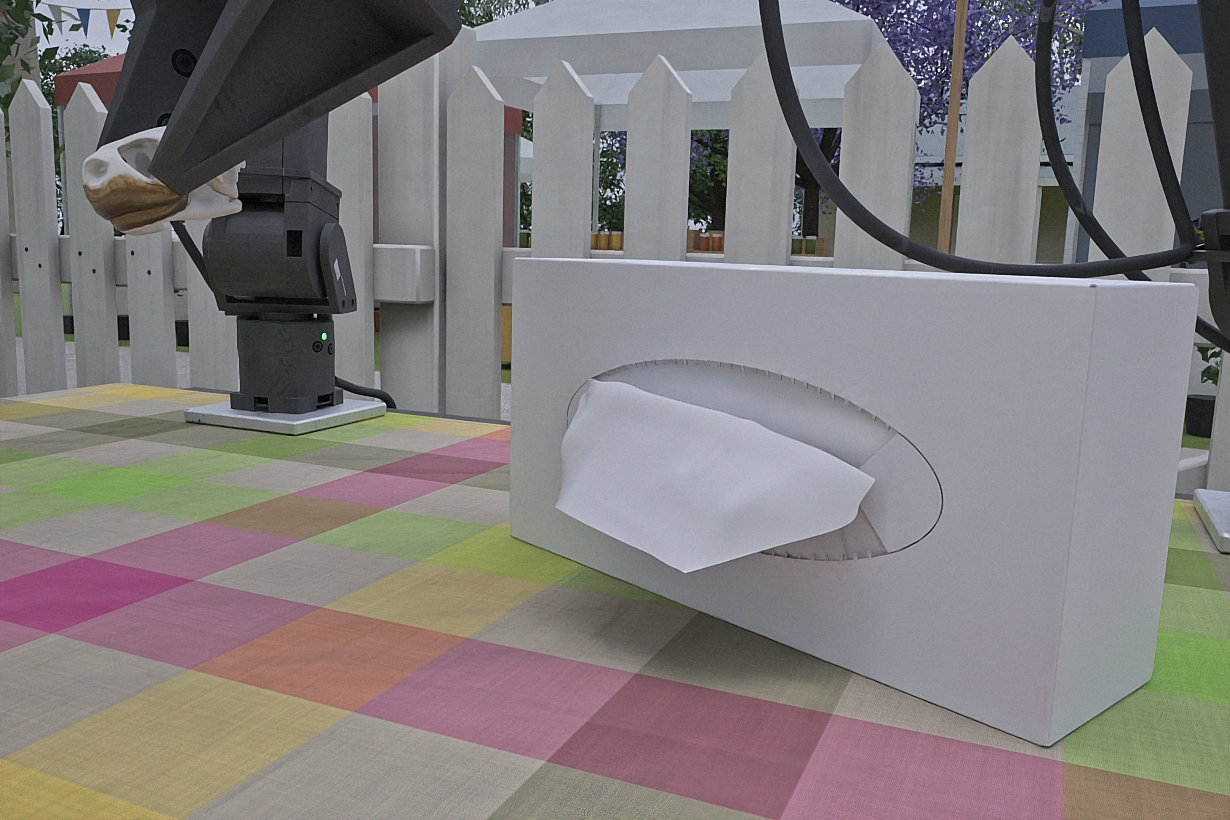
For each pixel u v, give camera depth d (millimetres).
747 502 279
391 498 476
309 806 215
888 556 279
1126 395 250
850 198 372
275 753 237
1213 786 234
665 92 1079
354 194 1198
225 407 661
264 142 263
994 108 945
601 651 303
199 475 510
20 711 254
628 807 219
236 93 260
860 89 994
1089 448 240
